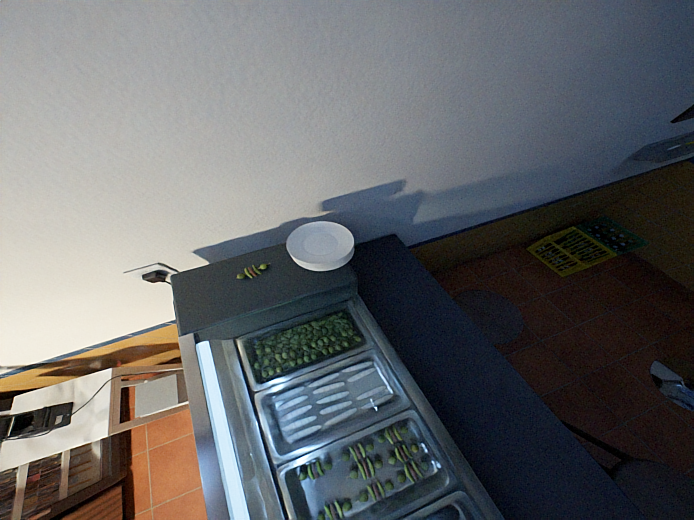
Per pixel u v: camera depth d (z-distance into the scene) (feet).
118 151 1.107
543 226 5.857
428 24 1.072
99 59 0.825
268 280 1.766
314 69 1.078
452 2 1.028
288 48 0.977
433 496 1.488
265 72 1.025
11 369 2.839
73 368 3.519
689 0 1.429
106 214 1.385
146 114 1.015
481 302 3.660
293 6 0.871
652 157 3.304
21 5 0.680
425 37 1.116
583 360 5.260
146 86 0.932
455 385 2.065
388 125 1.501
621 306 5.910
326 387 1.925
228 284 1.756
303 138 1.378
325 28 0.960
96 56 0.817
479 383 2.068
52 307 2.014
